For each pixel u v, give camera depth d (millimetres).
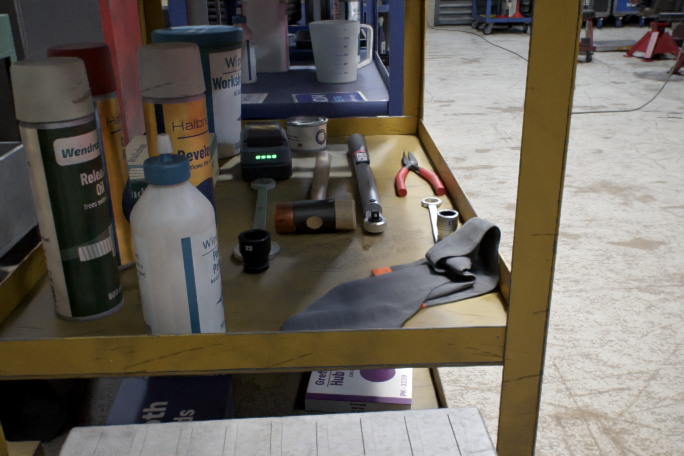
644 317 1616
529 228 526
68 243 623
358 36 1960
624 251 1969
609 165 2750
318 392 1100
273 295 696
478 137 3205
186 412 872
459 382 1387
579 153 2920
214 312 591
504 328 562
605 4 7281
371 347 567
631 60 5293
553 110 492
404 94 1273
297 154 1185
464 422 489
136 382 936
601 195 2419
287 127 1200
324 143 1207
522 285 544
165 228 542
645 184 2521
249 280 729
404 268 737
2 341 557
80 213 618
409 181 1033
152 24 1217
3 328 644
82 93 594
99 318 658
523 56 5610
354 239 828
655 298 1702
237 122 1173
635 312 1639
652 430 1237
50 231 621
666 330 1559
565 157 505
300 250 800
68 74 579
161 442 475
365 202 878
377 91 1668
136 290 712
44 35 1809
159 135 546
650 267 1867
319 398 1086
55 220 615
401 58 1380
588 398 1329
